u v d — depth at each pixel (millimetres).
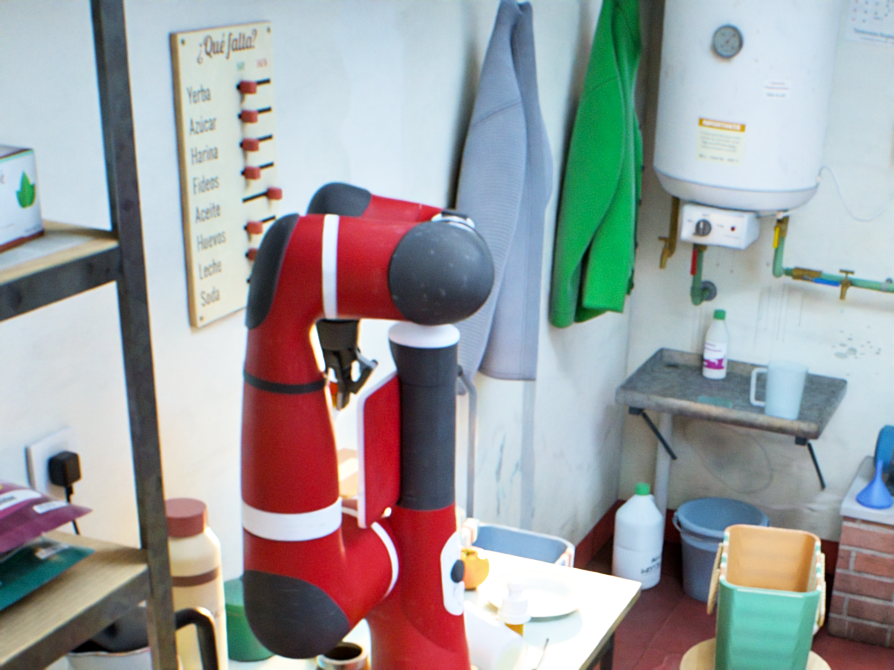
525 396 3513
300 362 1510
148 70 1895
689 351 4245
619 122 3307
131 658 1765
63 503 1367
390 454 1716
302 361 1512
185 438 2147
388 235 1481
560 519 3981
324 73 2320
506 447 3461
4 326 1731
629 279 3597
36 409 1816
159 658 1486
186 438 2149
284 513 1573
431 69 2682
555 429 3786
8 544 1278
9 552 1338
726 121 3487
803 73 3476
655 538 4155
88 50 1776
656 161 3675
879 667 3939
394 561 1790
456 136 2844
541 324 3525
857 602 4005
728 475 4380
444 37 2707
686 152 3560
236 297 2179
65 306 1830
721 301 4157
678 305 4194
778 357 4185
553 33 3225
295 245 1460
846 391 4148
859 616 4021
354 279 1471
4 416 1762
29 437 1813
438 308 1499
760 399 4033
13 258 1211
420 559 1803
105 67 1227
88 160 1816
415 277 1477
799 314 4117
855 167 3908
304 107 2282
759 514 4199
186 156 1989
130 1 1833
